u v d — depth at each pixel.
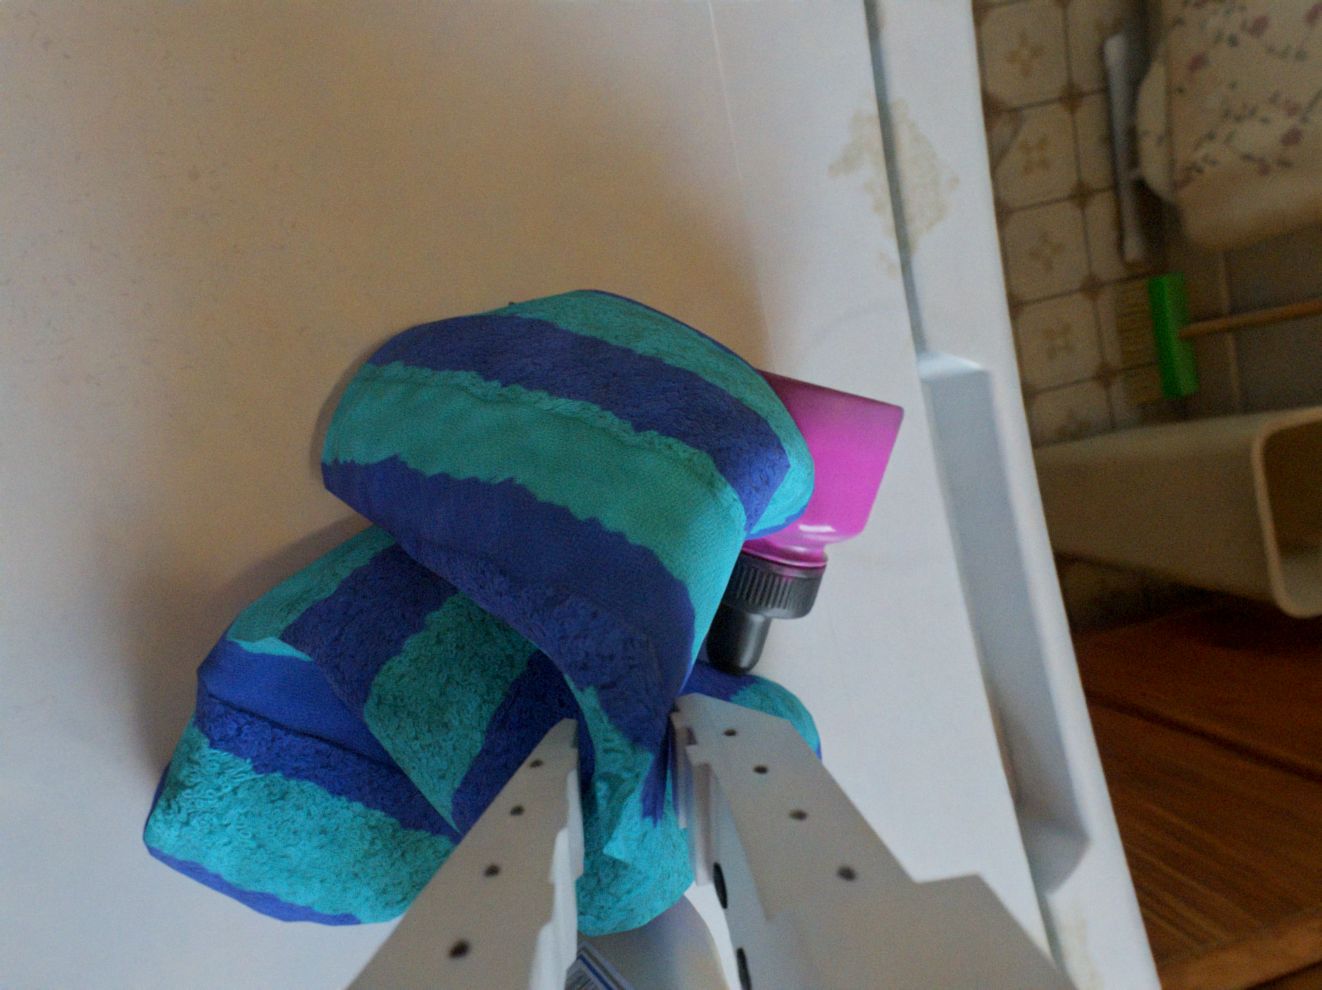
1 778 0.189
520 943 0.076
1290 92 1.096
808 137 0.237
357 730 0.183
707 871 0.107
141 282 0.192
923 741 0.256
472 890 0.084
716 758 0.103
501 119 0.212
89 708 0.193
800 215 0.237
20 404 0.187
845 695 0.247
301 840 0.180
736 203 0.230
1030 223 1.329
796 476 0.164
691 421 0.143
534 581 0.117
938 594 0.256
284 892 0.184
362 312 0.204
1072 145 1.342
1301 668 0.985
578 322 0.180
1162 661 1.061
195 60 0.194
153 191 0.192
